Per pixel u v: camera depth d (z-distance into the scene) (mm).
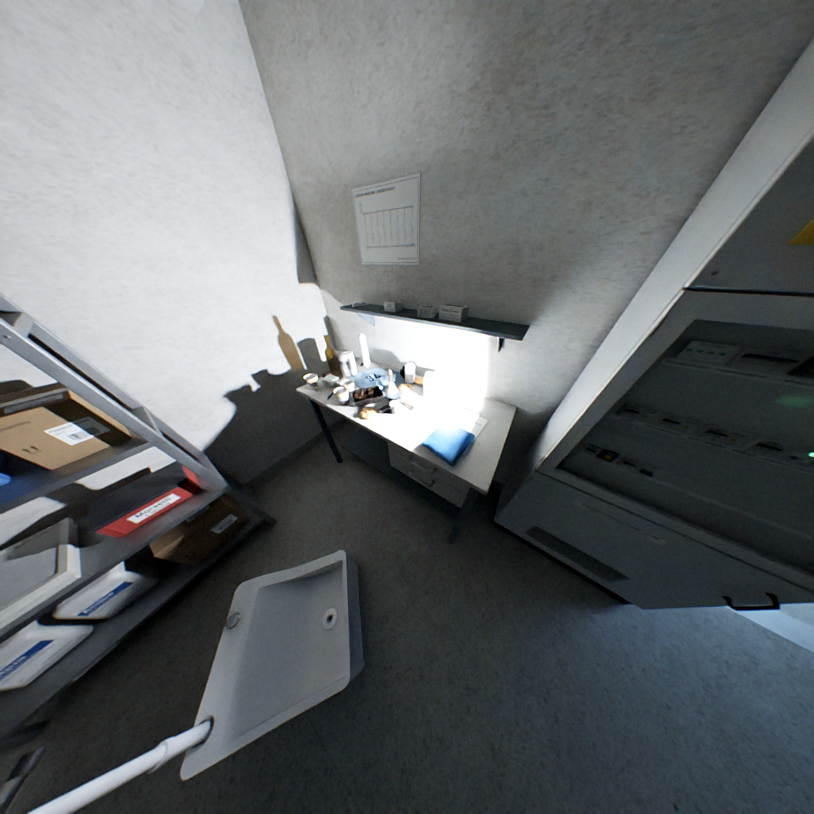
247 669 663
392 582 1114
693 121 434
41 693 748
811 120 271
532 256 701
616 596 1046
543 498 919
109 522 769
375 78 673
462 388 1207
